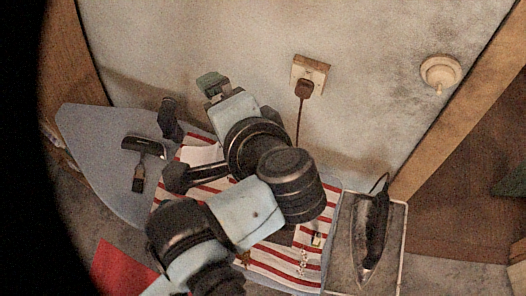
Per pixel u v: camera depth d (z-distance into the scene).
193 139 0.768
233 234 0.184
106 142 0.625
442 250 1.701
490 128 2.487
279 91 0.801
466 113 0.769
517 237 1.914
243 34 0.679
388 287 0.726
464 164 2.173
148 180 0.635
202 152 0.717
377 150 0.939
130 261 0.471
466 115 0.774
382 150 0.937
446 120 0.793
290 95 0.808
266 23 0.655
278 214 0.222
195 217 0.176
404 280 1.517
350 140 0.917
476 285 1.611
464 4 0.591
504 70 0.668
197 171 0.250
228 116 0.283
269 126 0.294
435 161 0.921
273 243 0.688
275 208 0.220
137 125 0.708
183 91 0.847
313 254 0.709
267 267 0.641
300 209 0.228
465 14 0.606
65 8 0.547
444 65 0.669
